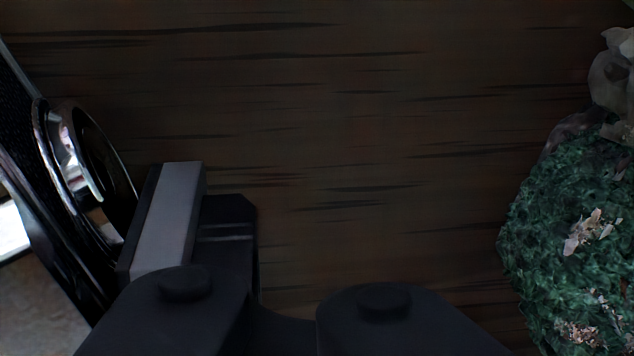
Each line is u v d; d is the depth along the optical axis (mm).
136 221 113
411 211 162
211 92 144
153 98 143
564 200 134
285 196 155
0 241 108
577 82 157
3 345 112
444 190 161
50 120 125
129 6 136
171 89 143
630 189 132
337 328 86
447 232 165
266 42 143
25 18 134
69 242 119
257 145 150
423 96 152
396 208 161
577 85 157
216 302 92
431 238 165
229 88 145
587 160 136
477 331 85
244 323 92
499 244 146
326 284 165
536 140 160
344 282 165
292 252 160
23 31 134
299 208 157
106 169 135
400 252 165
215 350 83
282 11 141
